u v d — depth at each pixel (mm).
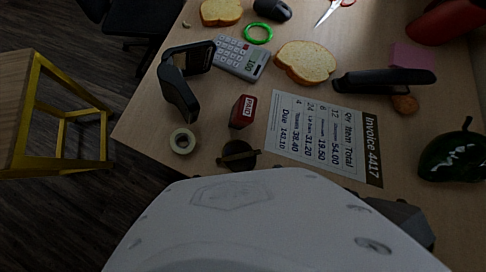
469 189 296
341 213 53
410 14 448
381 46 419
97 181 1044
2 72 525
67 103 1278
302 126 361
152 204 95
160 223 69
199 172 346
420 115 350
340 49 426
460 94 359
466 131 290
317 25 457
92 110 1086
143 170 1045
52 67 640
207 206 73
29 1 1807
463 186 299
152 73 449
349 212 53
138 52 1407
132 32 899
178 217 69
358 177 317
